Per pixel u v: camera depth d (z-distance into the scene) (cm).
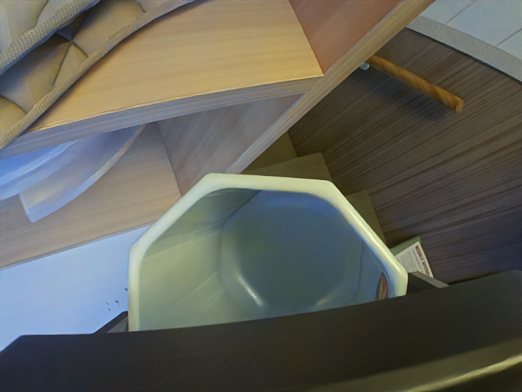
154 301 11.8
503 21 96.1
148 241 10.5
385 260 9.6
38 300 39.1
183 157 42.8
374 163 160.7
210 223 15.9
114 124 17.1
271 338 5.7
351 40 18.3
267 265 19.7
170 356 5.4
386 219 162.8
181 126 41.0
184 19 18.4
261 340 5.6
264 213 19.6
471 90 113.9
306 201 19.3
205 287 16.9
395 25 17.1
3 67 9.7
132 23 15.3
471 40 107.1
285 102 24.4
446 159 129.8
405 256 143.9
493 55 102.2
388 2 15.7
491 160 114.2
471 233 127.6
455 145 125.0
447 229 136.5
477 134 116.4
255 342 5.6
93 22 13.8
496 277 6.2
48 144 16.0
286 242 19.5
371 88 150.9
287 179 10.0
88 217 41.9
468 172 123.1
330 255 19.2
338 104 169.6
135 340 6.1
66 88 13.9
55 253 40.8
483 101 111.1
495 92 106.5
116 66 16.5
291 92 21.5
